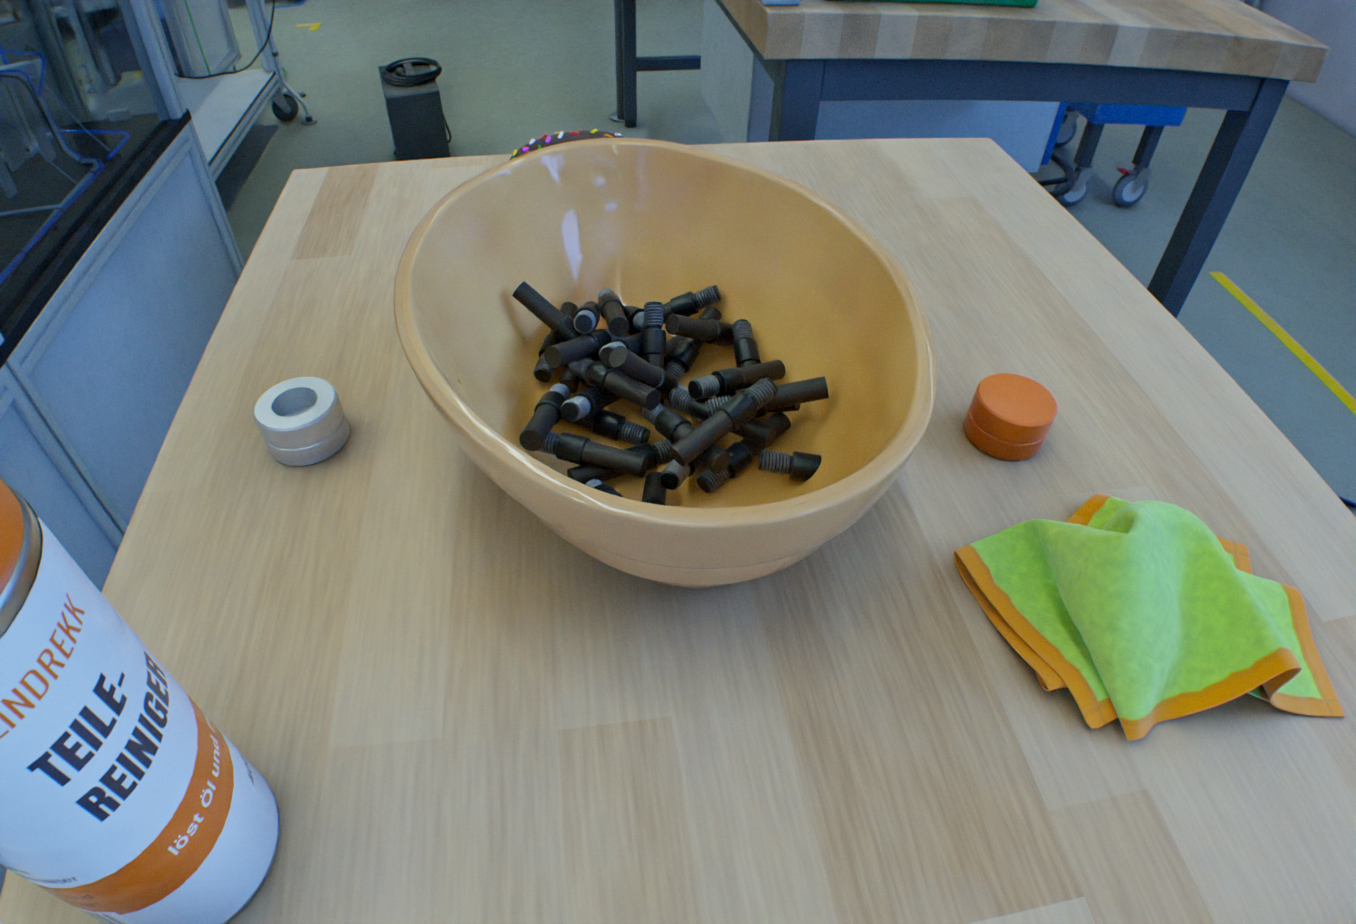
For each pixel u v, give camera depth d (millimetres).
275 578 321
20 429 872
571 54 3358
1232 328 1952
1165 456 382
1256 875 236
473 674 292
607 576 325
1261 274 2164
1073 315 470
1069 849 246
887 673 295
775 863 245
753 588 322
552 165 405
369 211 550
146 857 184
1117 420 401
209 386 410
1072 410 406
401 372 420
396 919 230
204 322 1406
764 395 326
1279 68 859
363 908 232
